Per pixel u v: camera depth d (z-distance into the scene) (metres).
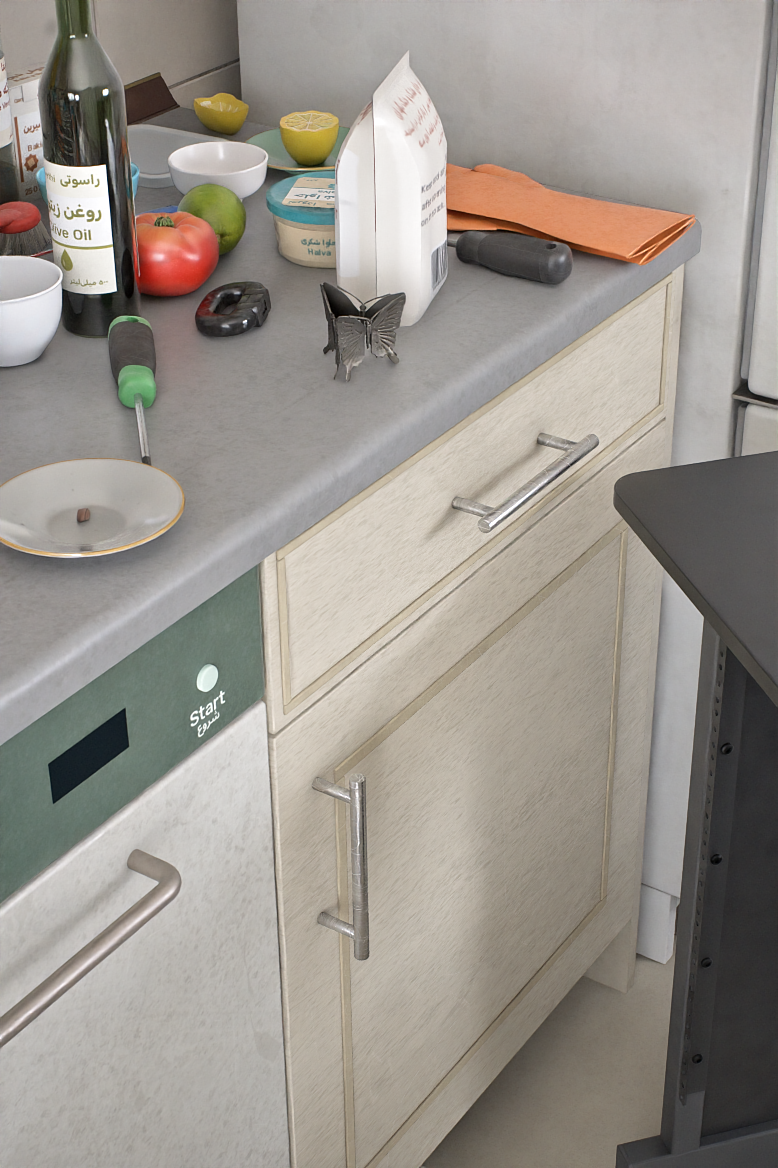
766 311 1.772
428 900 1.666
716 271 1.783
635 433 1.752
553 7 1.758
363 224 1.464
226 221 1.590
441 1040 1.773
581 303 1.549
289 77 1.957
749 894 1.747
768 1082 1.882
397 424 1.366
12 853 1.163
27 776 1.154
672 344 1.770
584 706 1.832
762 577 1.490
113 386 1.415
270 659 1.345
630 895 2.083
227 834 1.362
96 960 1.189
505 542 1.596
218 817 1.346
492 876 1.765
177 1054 1.390
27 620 1.146
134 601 1.168
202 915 1.365
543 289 1.560
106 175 1.421
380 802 1.541
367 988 1.616
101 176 1.420
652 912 2.182
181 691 1.264
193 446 1.333
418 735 1.563
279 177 1.788
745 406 1.845
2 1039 1.132
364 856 1.448
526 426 1.569
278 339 1.482
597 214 1.650
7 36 1.777
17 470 1.306
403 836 1.592
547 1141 1.988
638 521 1.569
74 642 1.130
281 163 1.801
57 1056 1.264
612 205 1.673
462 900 1.725
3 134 1.648
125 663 1.204
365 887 1.464
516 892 1.821
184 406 1.386
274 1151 1.558
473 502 1.493
